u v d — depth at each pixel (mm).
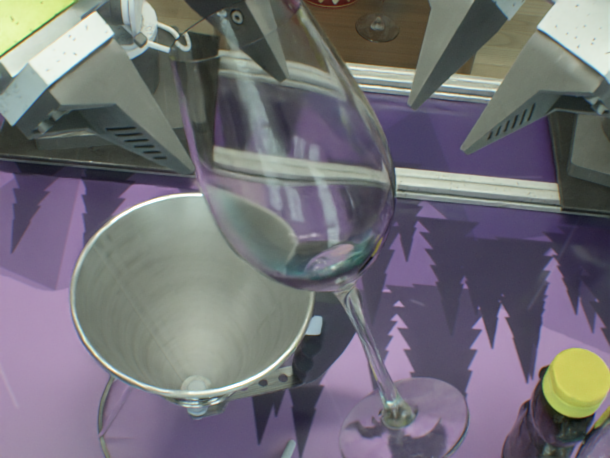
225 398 645
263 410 738
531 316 811
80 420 721
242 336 666
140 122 364
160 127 371
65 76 343
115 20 784
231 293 665
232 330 674
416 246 850
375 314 801
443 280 828
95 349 560
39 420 718
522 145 938
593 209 857
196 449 713
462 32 421
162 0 2353
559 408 611
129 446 711
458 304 813
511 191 871
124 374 551
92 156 854
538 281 835
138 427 721
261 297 648
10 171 871
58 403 728
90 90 348
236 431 725
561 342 796
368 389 756
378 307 806
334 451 721
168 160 380
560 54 387
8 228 830
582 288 833
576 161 872
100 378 745
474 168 914
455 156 922
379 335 789
